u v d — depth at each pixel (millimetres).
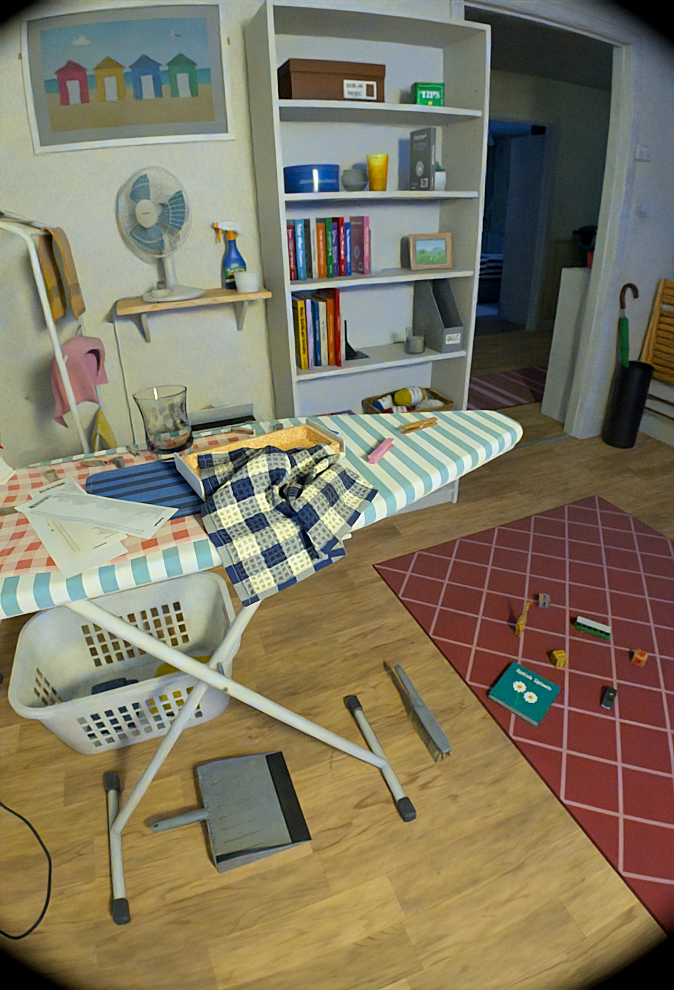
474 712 1318
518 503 2233
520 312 5455
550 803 1082
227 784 1165
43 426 1759
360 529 2105
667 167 2182
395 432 811
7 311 1547
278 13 1238
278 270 1588
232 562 559
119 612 1422
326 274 1707
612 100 2040
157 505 631
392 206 1808
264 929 887
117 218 1545
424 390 2059
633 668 1394
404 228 1863
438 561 1886
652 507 2151
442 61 1614
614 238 2270
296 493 591
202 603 1496
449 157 1735
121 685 1409
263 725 1314
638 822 1009
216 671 849
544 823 1042
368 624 1625
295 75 1314
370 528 2108
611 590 1694
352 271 1839
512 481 2410
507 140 7776
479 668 1440
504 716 1294
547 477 2430
